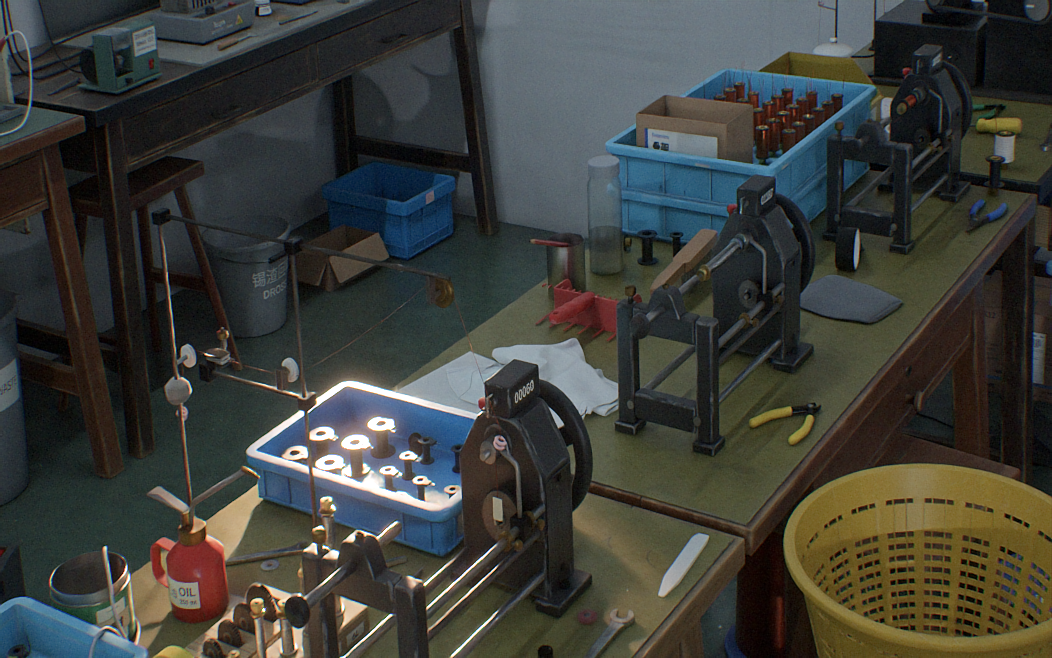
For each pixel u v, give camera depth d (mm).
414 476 2324
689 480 2297
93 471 4226
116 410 4542
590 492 2314
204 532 2048
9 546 3538
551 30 5385
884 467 2297
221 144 5404
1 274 4680
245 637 1973
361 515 2208
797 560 2098
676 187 3076
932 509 2293
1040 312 4200
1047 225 3381
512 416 1984
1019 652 1950
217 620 2052
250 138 5523
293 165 5732
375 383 4597
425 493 2282
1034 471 3931
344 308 5098
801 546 2180
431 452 2390
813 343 2679
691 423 2367
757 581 3231
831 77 3706
